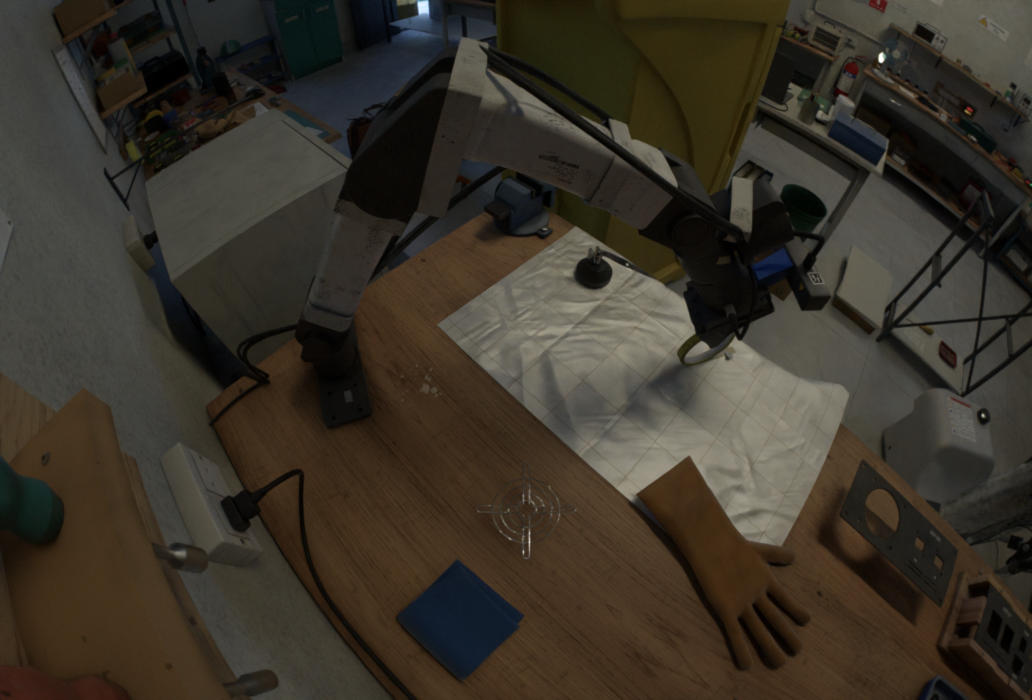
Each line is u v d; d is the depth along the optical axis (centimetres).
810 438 51.9
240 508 32.0
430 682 35.9
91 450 10.1
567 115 23.0
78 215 39.2
